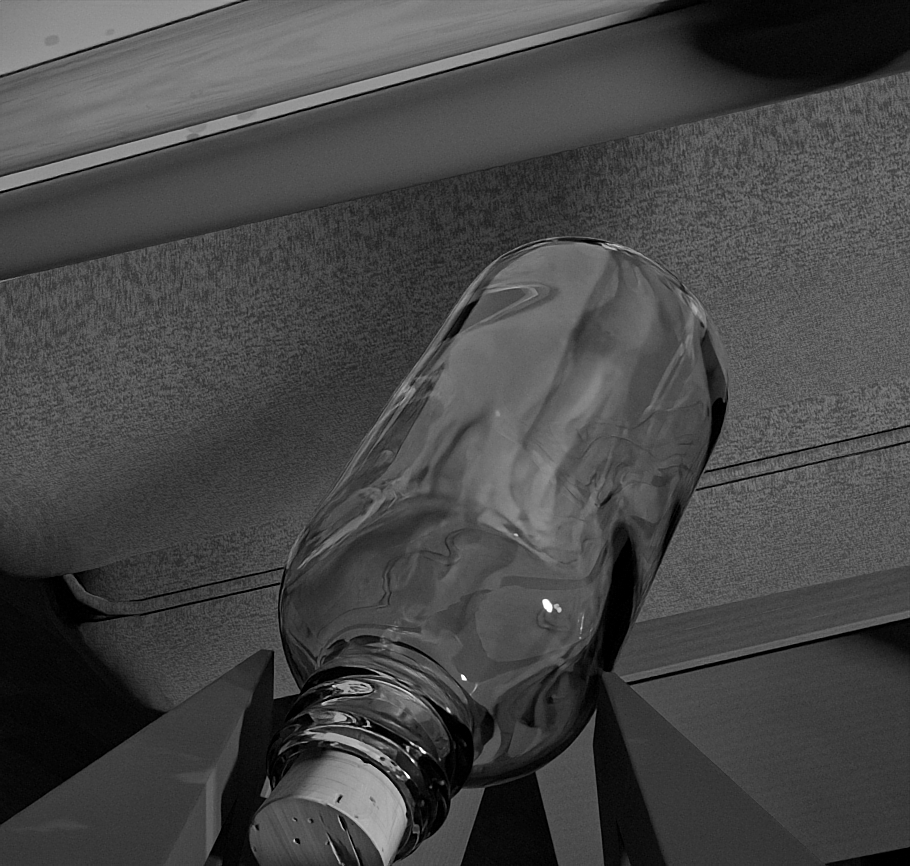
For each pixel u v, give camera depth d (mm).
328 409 834
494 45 637
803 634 1100
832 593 1113
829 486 854
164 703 972
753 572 895
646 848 218
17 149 666
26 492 875
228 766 229
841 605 1104
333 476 885
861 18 647
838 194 763
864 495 856
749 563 890
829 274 779
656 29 666
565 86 669
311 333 813
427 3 625
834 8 649
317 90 649
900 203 760
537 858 4145
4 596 2879
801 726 1467
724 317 798
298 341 815
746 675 1478
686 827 215
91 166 725
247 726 238
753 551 884
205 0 655
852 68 655
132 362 831
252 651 934
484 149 681
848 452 856
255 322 818
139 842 206
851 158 761
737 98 665
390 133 684
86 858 202
